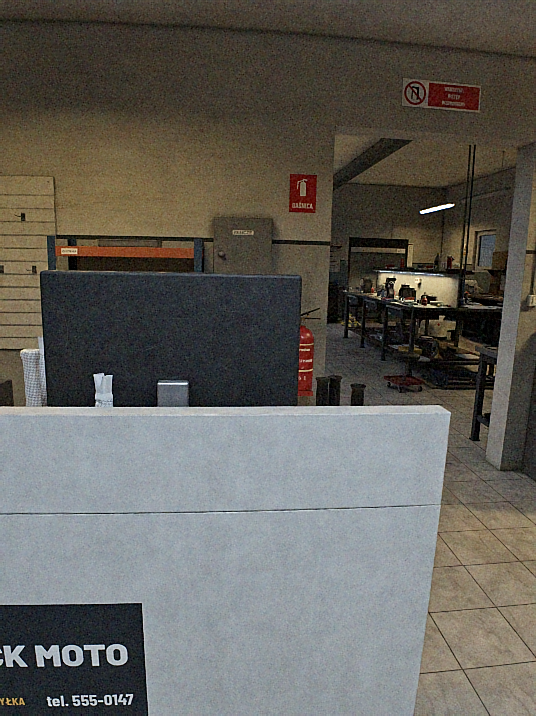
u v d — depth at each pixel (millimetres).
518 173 3155
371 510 879
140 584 862
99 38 2607
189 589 873
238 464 836
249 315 950
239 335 956
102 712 907
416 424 855
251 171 2829
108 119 2695
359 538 888
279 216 2895
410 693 972
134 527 839
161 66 2669
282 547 875
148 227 2831
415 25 2550
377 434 851
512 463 3372
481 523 2660
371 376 6235
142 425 806
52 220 2754
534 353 3232
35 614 853
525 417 3317
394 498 879
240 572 877
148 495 830
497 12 2356
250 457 836
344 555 891
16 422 784
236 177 2827
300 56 2732
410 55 2789
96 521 830
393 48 2773
